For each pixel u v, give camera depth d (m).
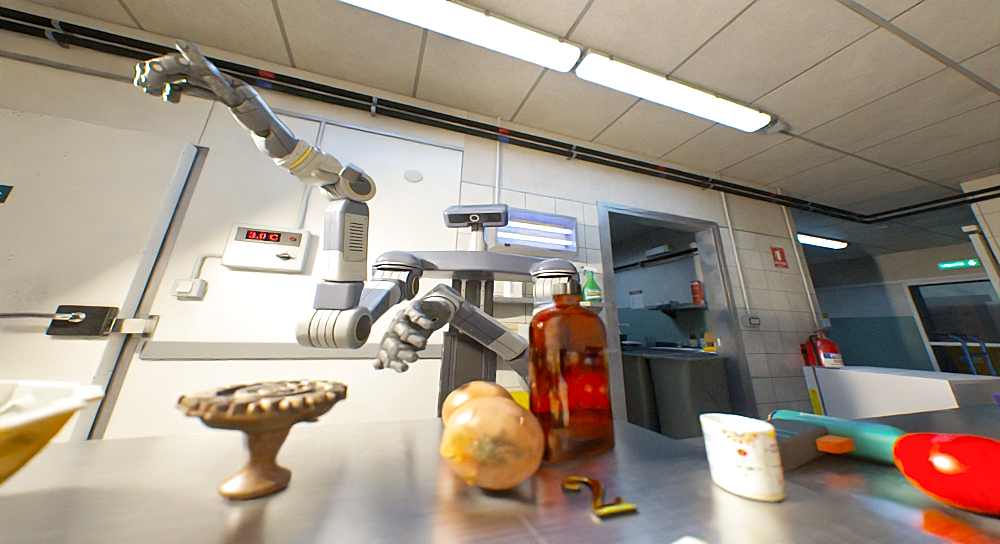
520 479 0.209
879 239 4.104
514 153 1.906
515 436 0.212
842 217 2.871
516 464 0.205
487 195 1.753
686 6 1.253
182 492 0.206
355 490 0.213
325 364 1.279
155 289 1.164
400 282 0.705
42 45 1.265
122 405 1.054
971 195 2.502
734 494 0.220
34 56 1.246
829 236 4.029
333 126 1.581
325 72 1.619
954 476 0.227
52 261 1.030
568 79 1.628
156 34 1.421
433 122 1.692
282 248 1.292
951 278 4.177
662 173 2.194
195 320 1.182
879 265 4.838
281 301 1.291
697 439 0.381
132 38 1.317
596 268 1.858
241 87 0.356
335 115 1.594
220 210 1.312
